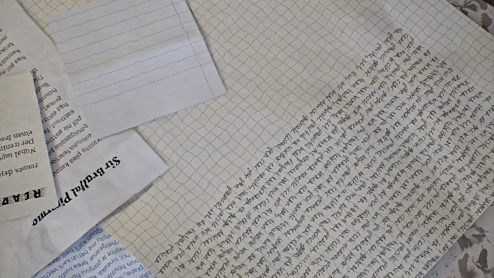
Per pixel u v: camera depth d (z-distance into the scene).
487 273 0.530
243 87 0.568
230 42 0.579
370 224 0.537
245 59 0.575
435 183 0.547
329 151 0.553
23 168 0.548
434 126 0.560
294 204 0.541
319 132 0.557
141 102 0.564
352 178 0.547
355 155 0.553
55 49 0.576
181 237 0.535
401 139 0.557
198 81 0.569
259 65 0.574
